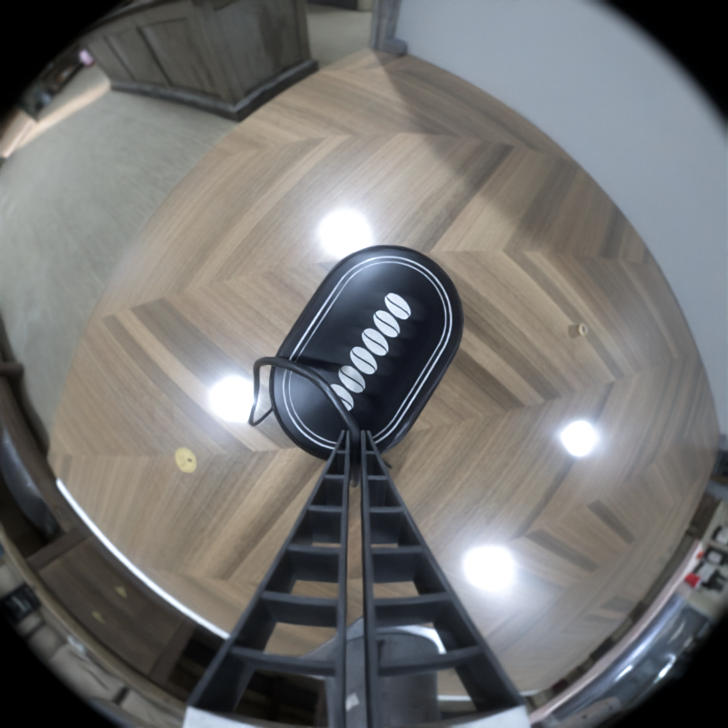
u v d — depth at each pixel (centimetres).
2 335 92.0
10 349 93.6
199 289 33.7
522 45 20.8
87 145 97.1
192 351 33.6
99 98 94.7
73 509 79.2
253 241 34.1
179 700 33.5
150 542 32.7
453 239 35.7
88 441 32.1
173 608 79.2
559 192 37.1
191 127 104.2
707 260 24.7
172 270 33.4
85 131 95.8
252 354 34.2
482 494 35.9
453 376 35.6
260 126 34.0
